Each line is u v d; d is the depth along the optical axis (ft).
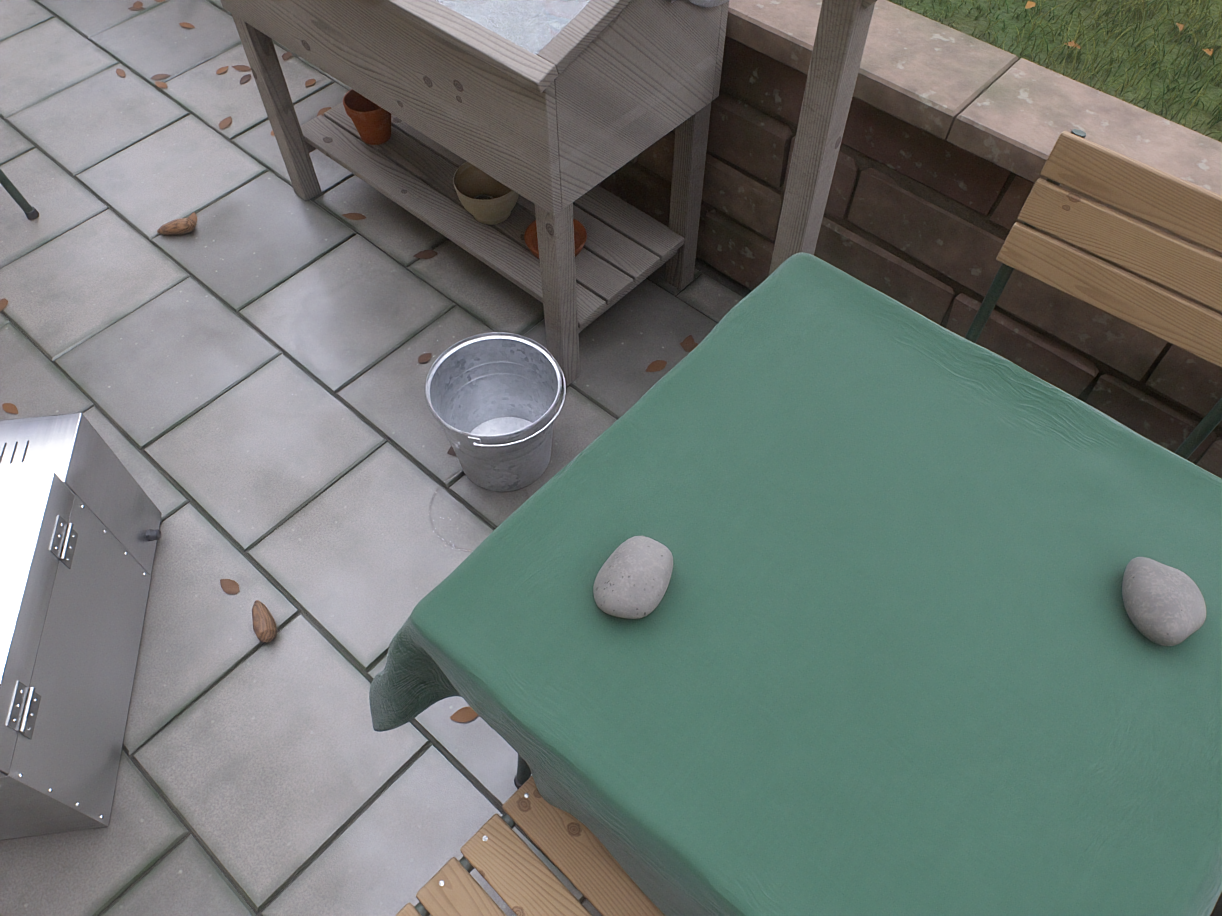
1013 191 5.504
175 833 5.353
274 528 6.520
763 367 4.174
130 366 7.340
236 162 8.763
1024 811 3.086
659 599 3.425
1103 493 3.786
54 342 7.485
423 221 7.509
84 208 8.395
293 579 6.278
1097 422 3.957
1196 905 2.909
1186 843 3.004
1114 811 3.085
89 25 10.072
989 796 3.114
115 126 9.073
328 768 5.565
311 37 6.380
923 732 3.236
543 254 6.154
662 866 3.033
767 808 3.091
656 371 7.312
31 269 7.956
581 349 7.442
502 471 6.391
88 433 5.603
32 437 5.444
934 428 3.981
